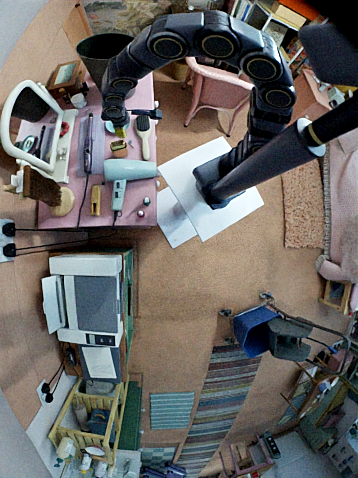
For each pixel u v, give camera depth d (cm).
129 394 149.4
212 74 64.2
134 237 149.9
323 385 98.3
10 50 24.6
